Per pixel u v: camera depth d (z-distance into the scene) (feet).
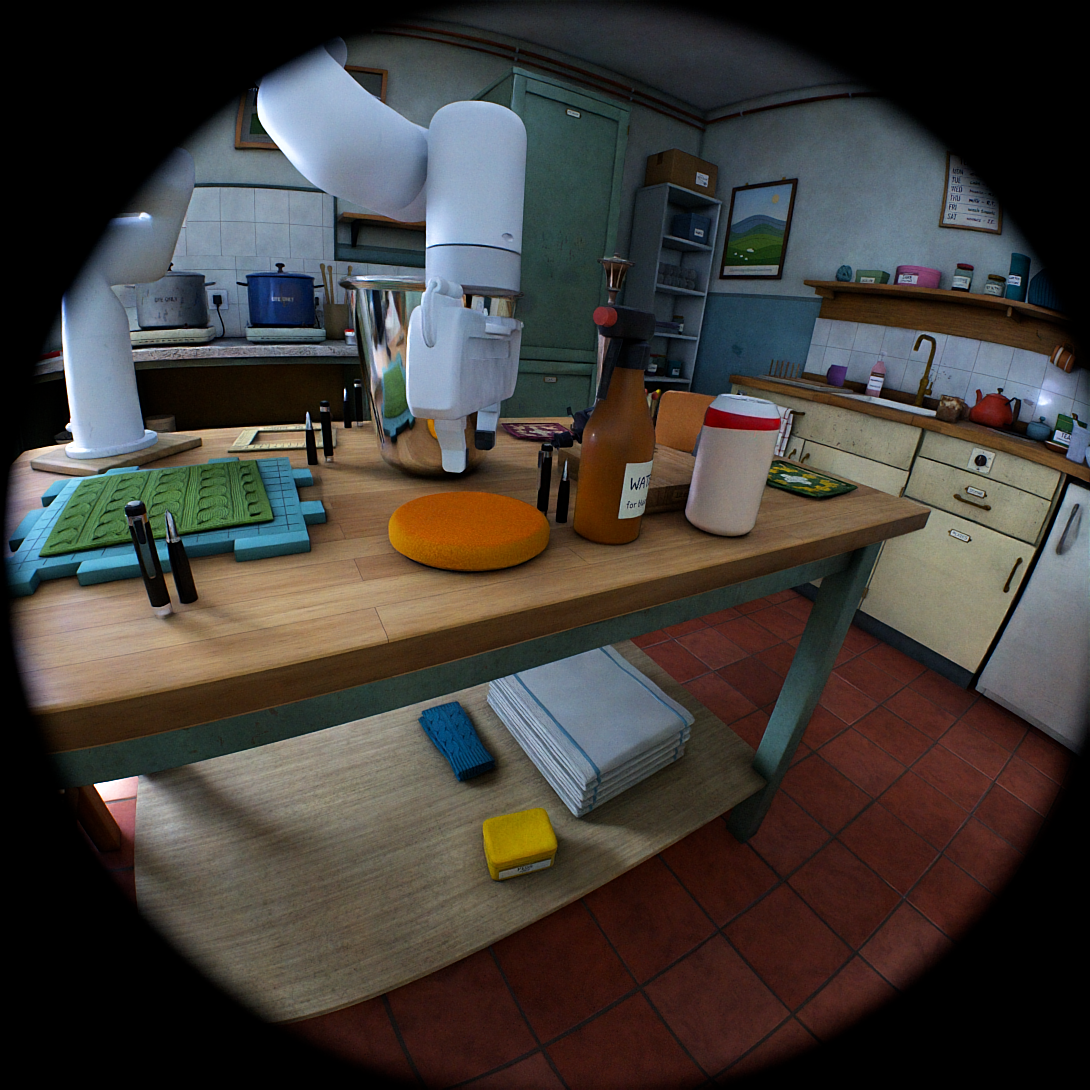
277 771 2.920
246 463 1.855
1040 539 4.482
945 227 6.044
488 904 2.358
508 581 1.306
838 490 2.459
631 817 2.917
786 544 1.746
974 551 5.049
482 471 2.203
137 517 0.890
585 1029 2.361
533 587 1.289
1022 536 4.596
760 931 2.922
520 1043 2.263
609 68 7.756
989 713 5.056
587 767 2.789
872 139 6.542
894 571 5.896
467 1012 2.387
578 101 6.072
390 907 2.278
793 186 7.897
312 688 0.984
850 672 5.645
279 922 2.109
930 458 5.331
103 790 3.183
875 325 7.277
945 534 5.304
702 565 1.521
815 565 2.337
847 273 7.024
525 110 5.834
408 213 1.233
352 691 1.266
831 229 7.563
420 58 6.372
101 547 1.166
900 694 5.313
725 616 6.589
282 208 6.443
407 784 2.975
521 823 2.612
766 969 2.691
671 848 3.474
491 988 2.524
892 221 6.692
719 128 8.930
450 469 1.261
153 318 5.208
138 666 0.852
